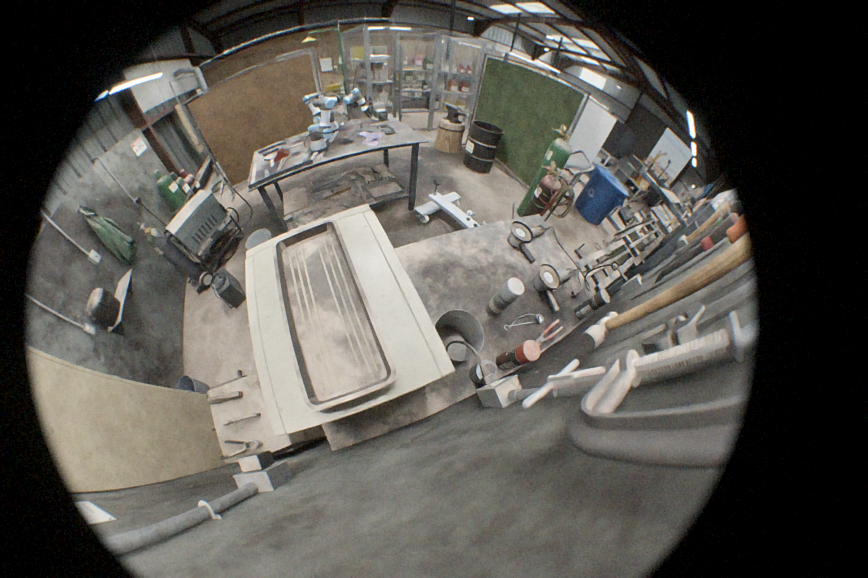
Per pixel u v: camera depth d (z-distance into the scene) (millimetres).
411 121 3366
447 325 775
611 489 52
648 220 812
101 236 560
